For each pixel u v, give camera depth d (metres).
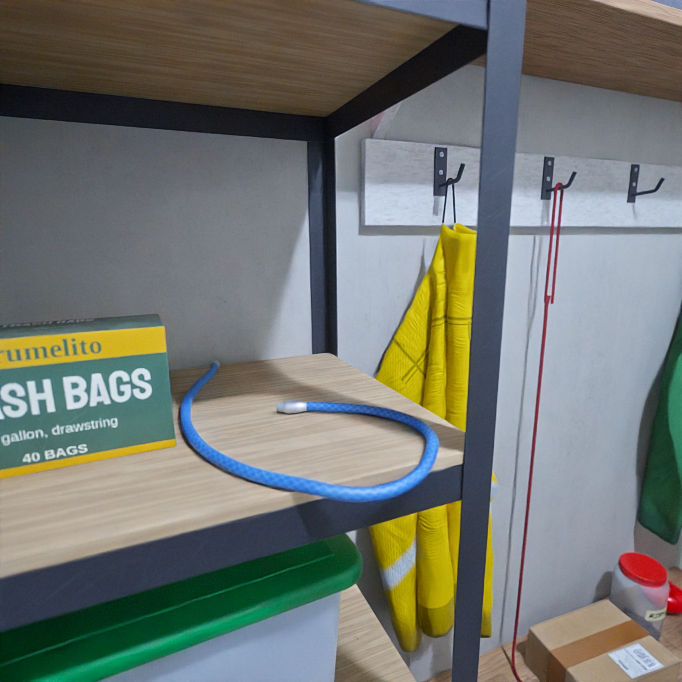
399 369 0.813
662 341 1.189
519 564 1.139
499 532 1.084
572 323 1.038
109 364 0.394
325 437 0.452
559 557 1.200
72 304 0.629
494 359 0.405
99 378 0.392
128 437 0.413
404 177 0.774
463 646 0.469
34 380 0.371
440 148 0.787
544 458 1.095
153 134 0.627
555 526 1.166
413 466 0.396
